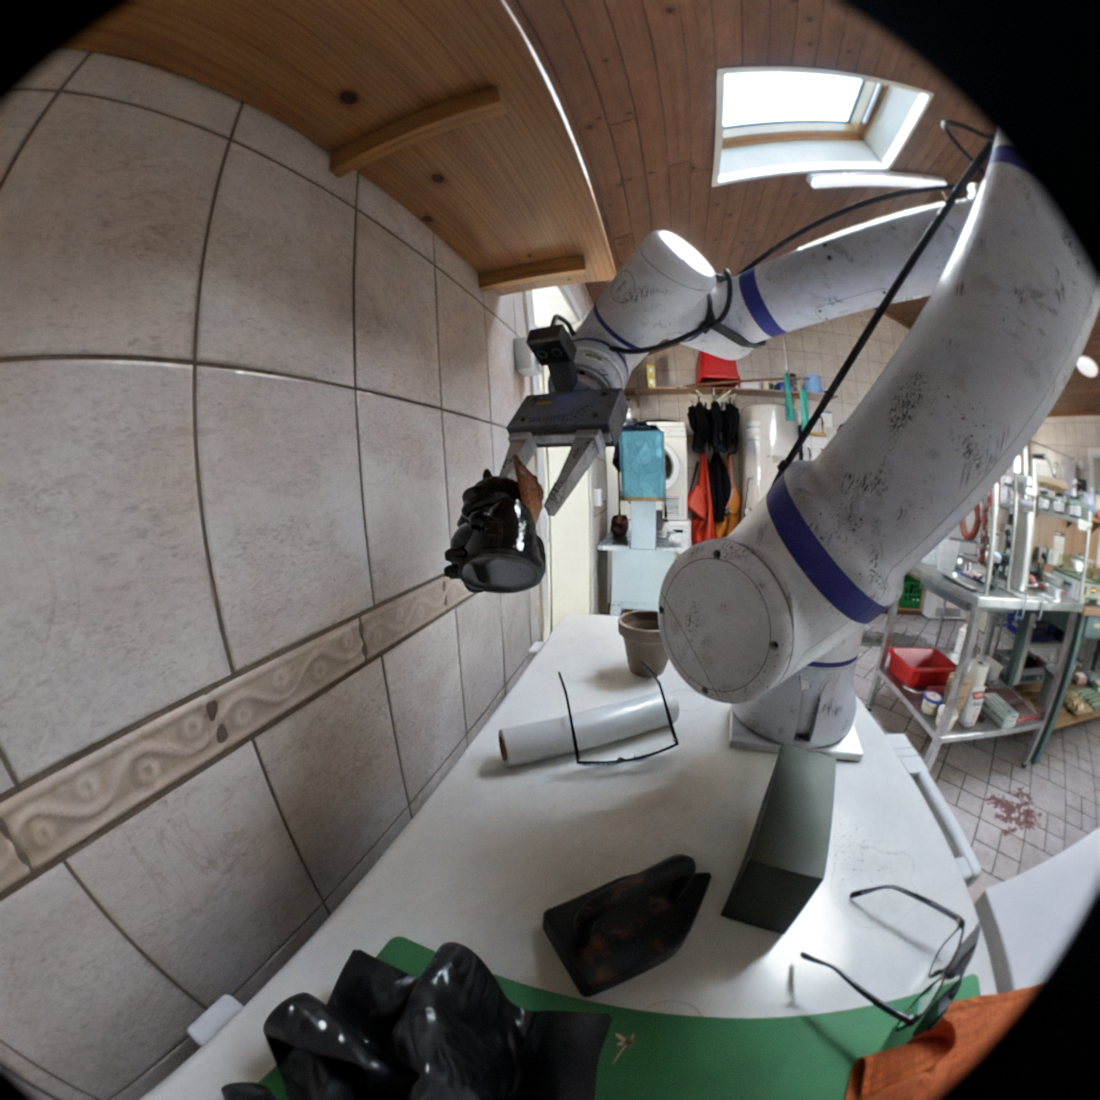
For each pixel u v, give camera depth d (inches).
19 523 5.44
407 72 7.13
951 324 4.28
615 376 17.85
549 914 9.96
